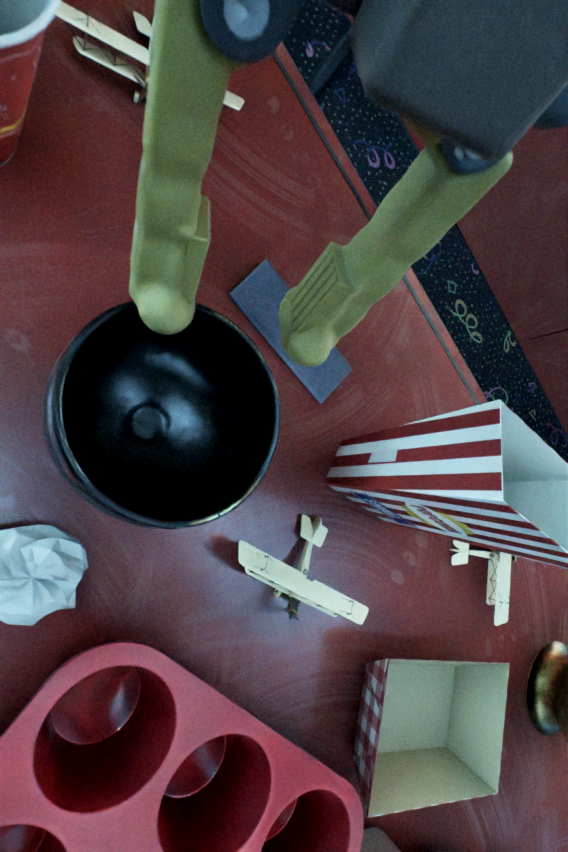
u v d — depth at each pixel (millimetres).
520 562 491
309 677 349
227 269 336
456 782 380
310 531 351
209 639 311
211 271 329
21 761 209
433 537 427
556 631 517
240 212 344
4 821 204
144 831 234
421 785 362
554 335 733
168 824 265
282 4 86
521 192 630
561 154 573
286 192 367
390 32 67
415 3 63
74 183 286
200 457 293
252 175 352
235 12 87
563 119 97
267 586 336
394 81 70
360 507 385
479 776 397
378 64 69
